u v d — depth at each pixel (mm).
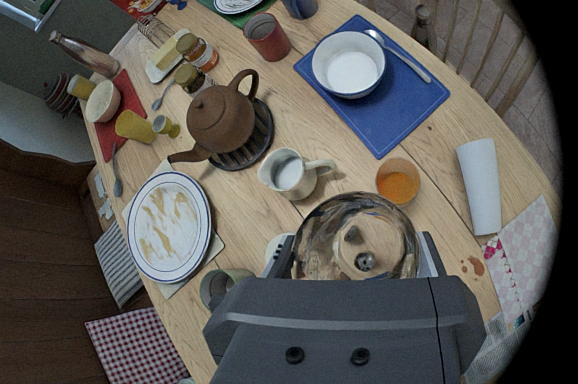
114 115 949
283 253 158
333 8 616
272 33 578
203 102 556
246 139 595
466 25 1015
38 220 1165
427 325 74
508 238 338
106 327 963
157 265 697
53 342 824
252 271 595
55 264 1091
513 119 852
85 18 1646
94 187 1437
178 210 713
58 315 928
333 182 548
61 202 1368
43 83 1643
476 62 981
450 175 429
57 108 1755
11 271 880
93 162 1487
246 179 647
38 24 1470
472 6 991
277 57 650
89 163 1472
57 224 1250
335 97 571
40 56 1654
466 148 367
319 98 596
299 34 652
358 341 80
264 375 78
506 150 367
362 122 533
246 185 644
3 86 1582
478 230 351
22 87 1732
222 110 544
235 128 558
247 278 122
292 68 644
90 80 1127
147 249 736
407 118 485
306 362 79
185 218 697
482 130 401
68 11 1534
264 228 602
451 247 404
